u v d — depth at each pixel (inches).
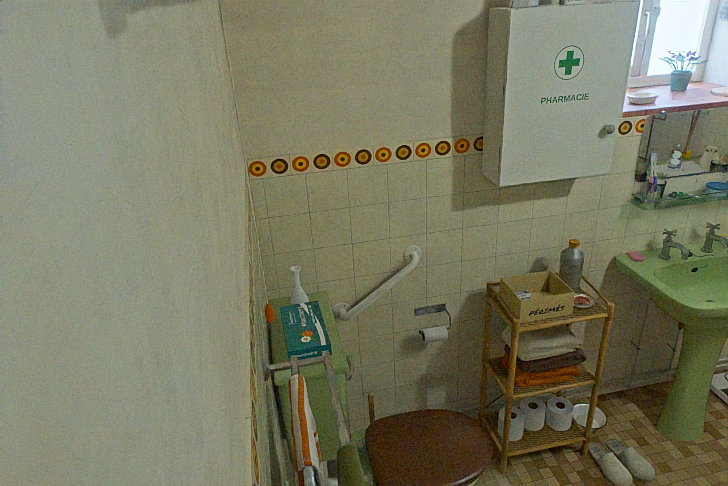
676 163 85.26
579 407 100.77
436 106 73.51
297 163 72.51
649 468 87.14
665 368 106.37
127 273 10.52
